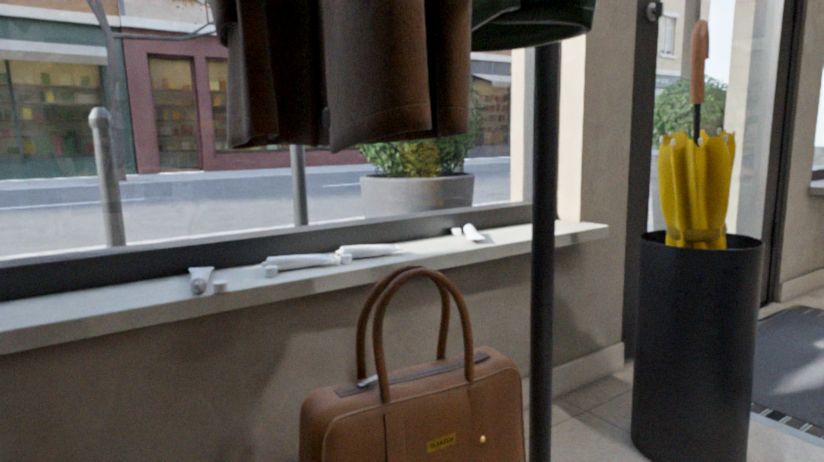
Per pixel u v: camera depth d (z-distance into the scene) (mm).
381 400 569
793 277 2127
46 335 662
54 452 748
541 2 467
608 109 1345
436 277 604
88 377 760
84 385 758
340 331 983
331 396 572
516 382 658
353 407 554
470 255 1043
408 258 973
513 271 1224
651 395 1063
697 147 913
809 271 2210
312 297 942
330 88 424
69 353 743
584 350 1415
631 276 1530
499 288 1205
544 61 657
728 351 979
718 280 958
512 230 1246
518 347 1266
